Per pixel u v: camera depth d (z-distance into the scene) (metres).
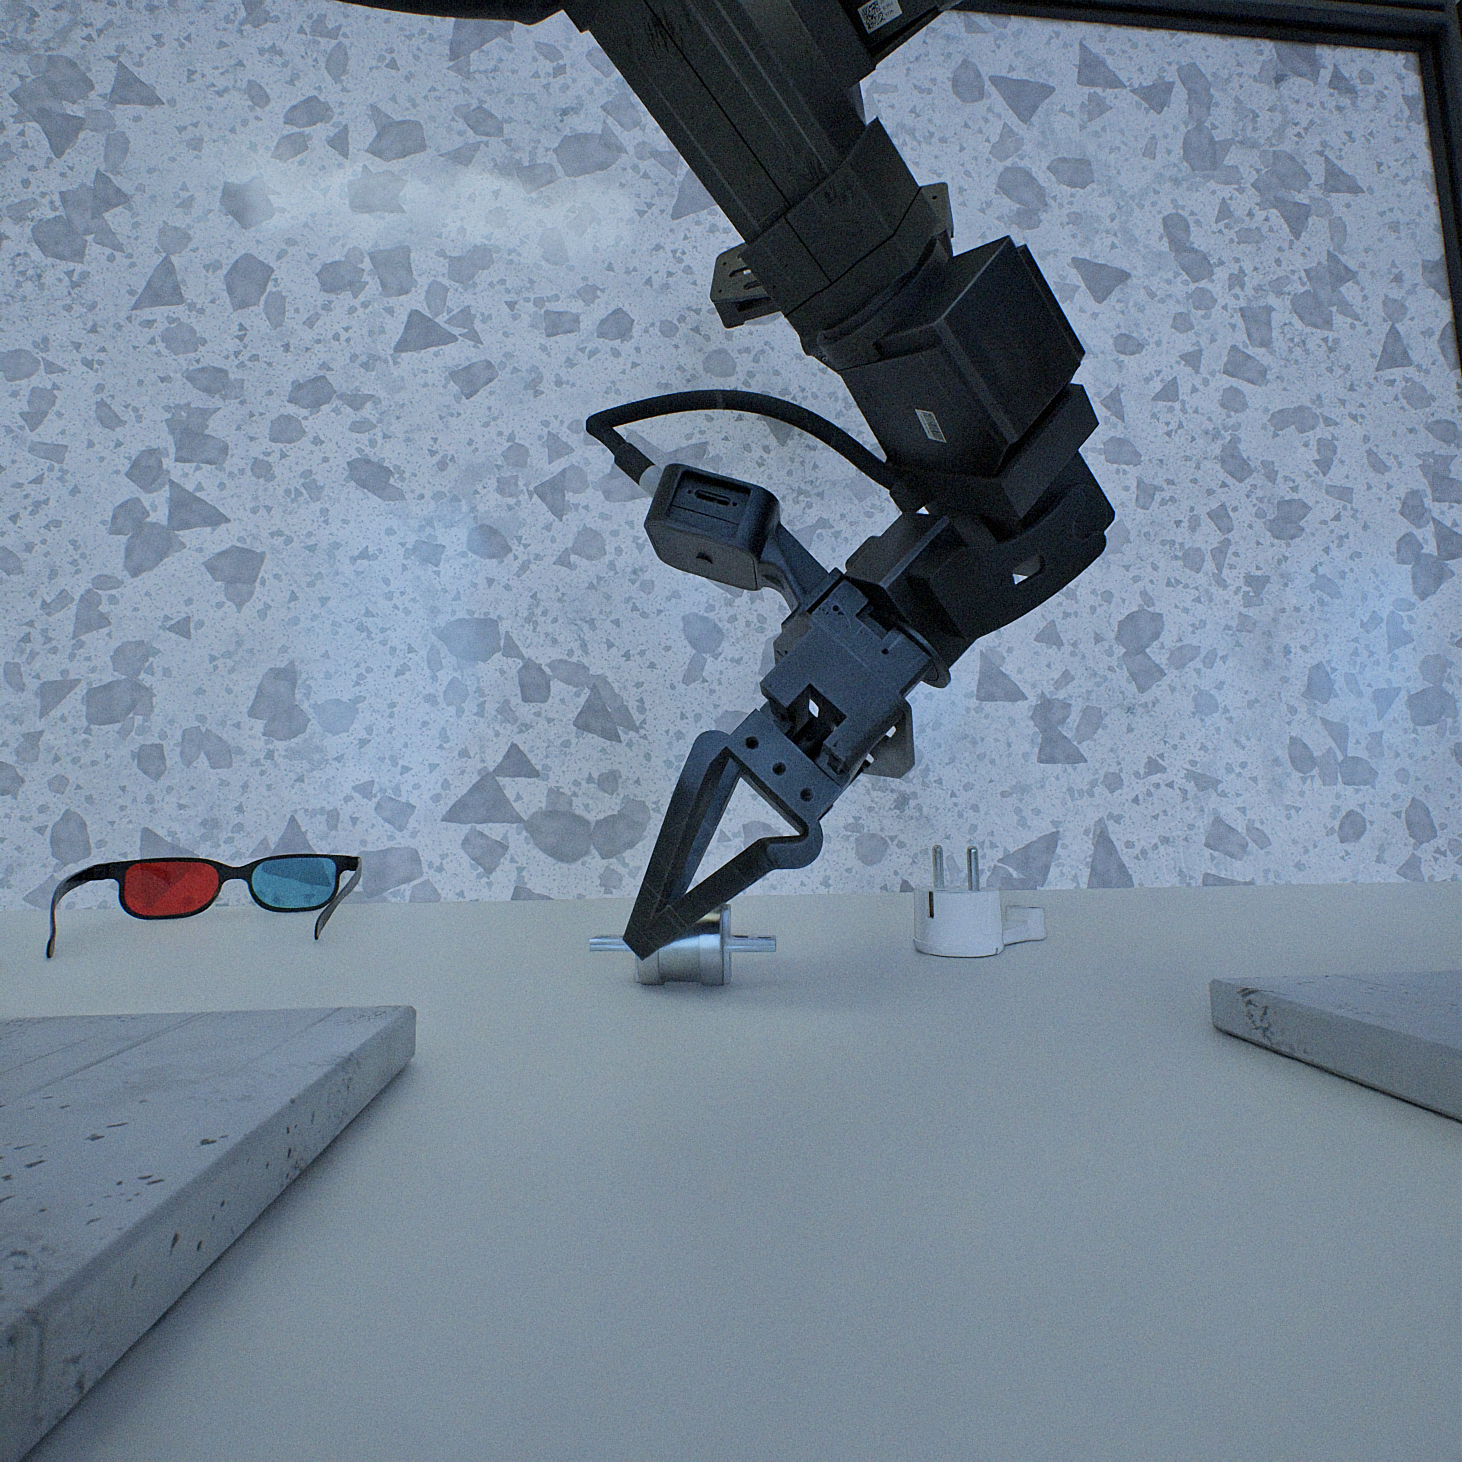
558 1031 0.220
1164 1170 0.132
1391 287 0.707
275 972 0.310
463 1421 0.078
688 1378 0.084
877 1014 0.235
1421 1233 0.111
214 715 0.564
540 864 0.573
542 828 0.576
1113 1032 0.214
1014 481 0.250
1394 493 0.681
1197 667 0.643
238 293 0.604
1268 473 0.671
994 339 0.220
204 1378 0.085
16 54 0.610
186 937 0.405
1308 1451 0.074
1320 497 0.674
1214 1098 0.164
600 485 0.613
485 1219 0.118
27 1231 0.089
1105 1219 0.116
